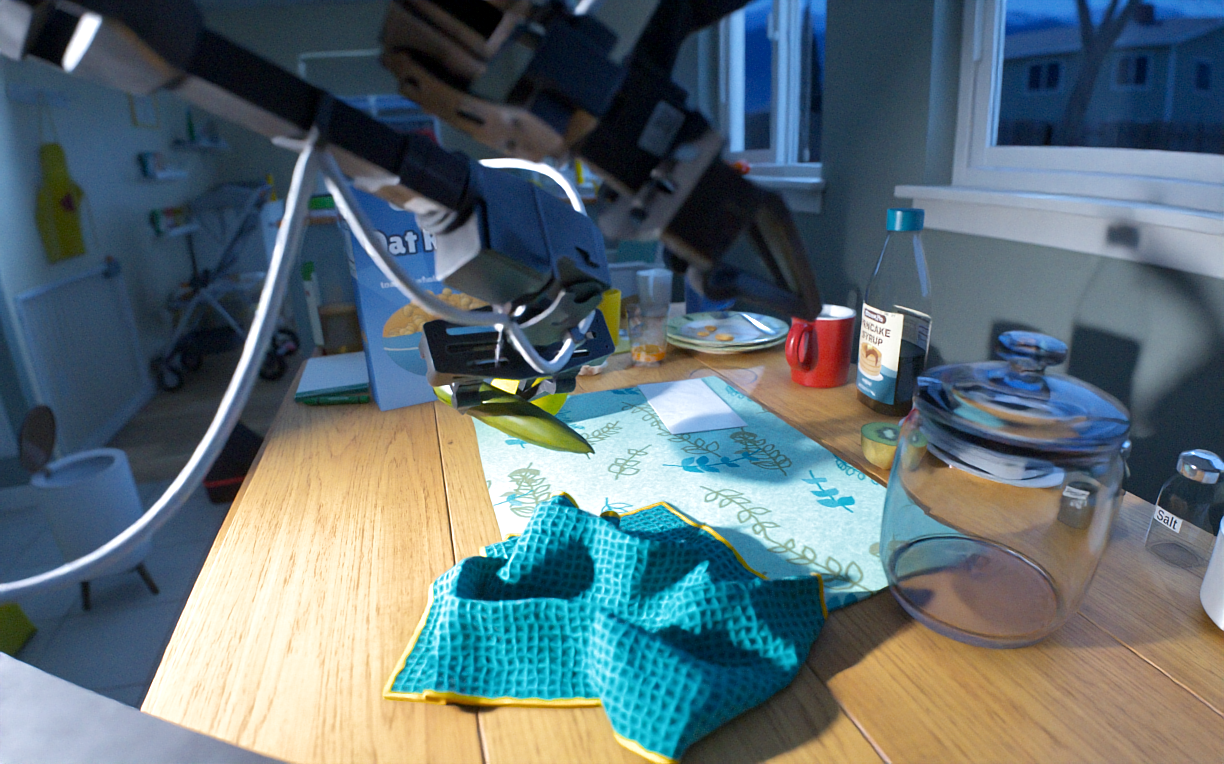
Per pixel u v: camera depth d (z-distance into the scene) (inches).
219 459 93.49
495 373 18.65
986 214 44.24
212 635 17.23
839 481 23.95
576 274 15.21
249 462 87.75
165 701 14.85
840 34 56.41
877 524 21.06
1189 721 12.55
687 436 28.38
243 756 11.28
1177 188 33.69
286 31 193.77
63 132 103.40
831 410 30.85
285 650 16.68
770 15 70.13
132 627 61.92
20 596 9.02
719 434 28.44
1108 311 36.87
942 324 50.75
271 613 18.16
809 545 20.14
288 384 136.13
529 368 19.19
